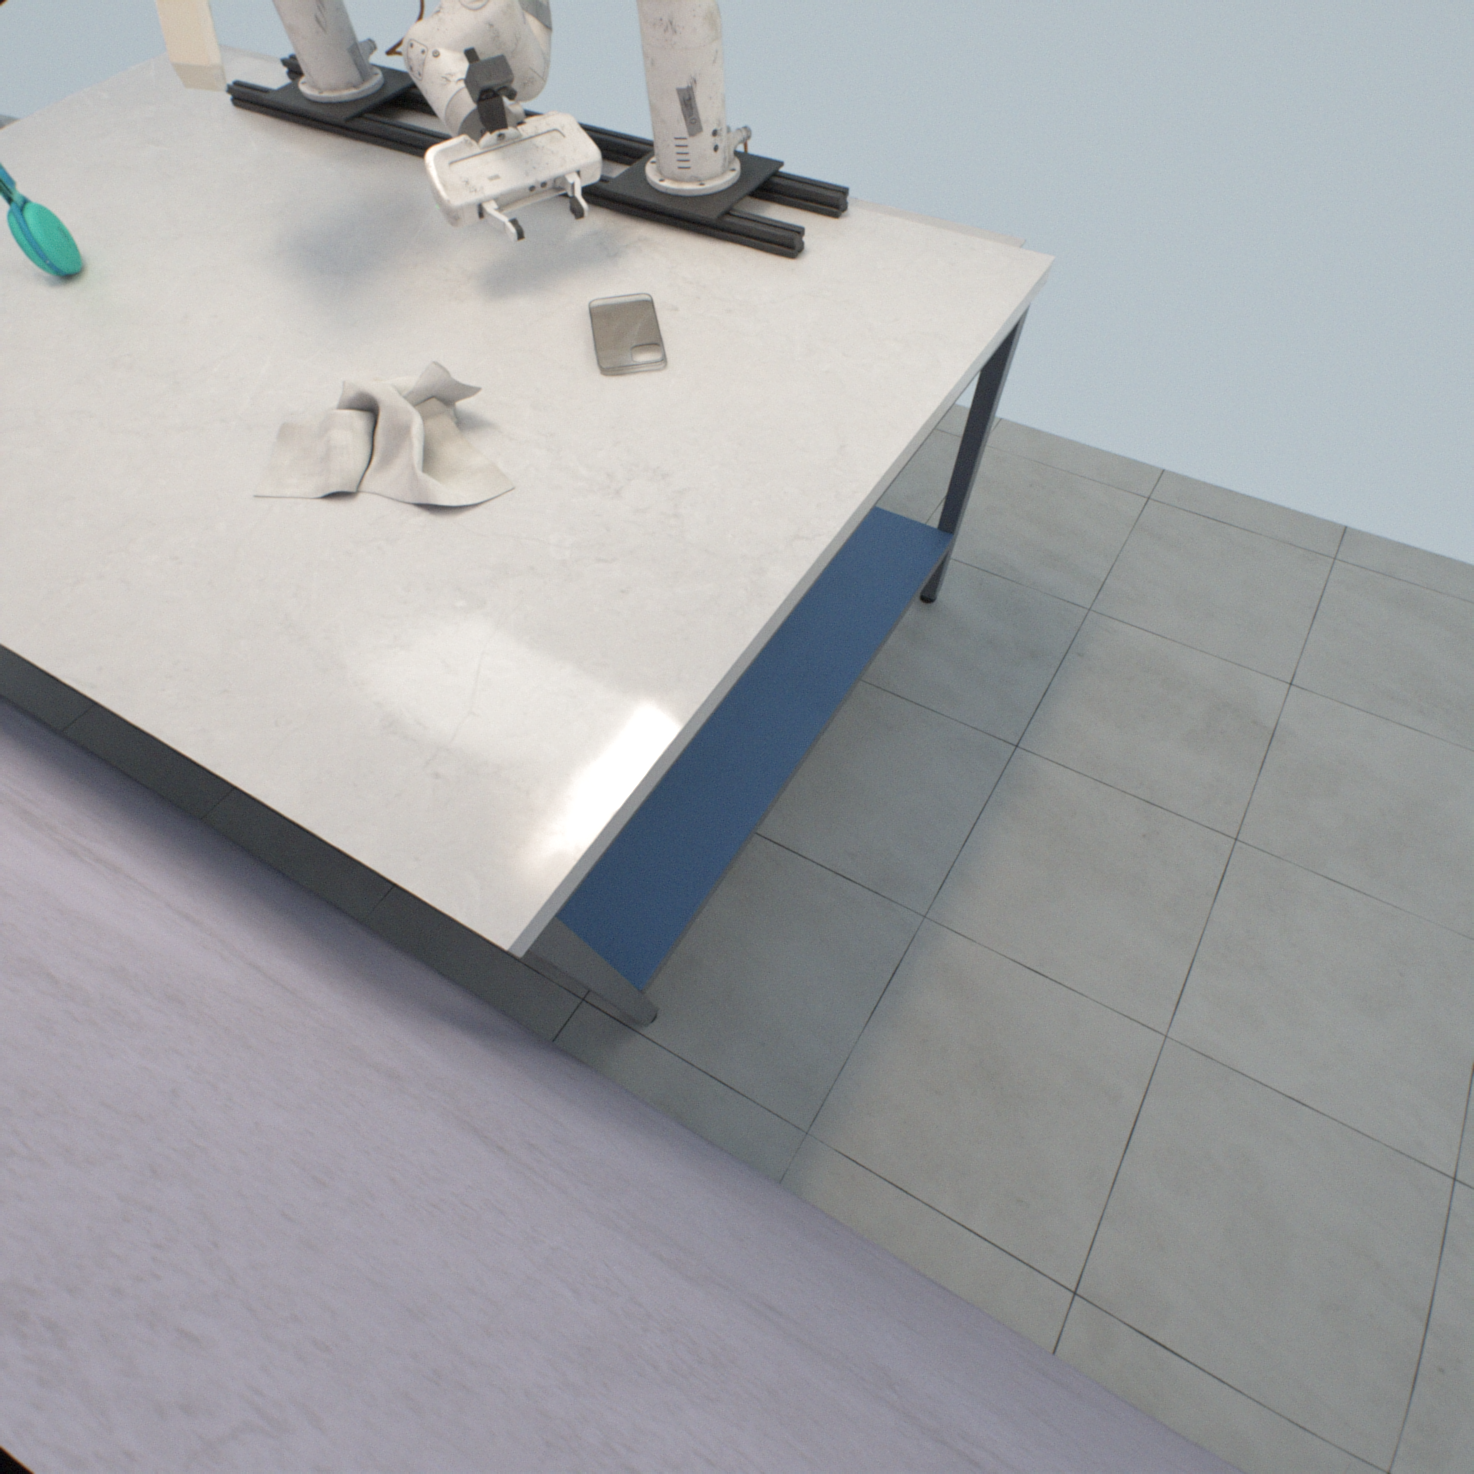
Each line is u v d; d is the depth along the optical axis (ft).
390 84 3.983
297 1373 0.459
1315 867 4.317
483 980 4.107
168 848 2.456
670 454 2.674
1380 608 5.226
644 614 2.318
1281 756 4.675
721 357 2.946
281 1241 0.591
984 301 3.094
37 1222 0.453
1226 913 4.198
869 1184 3.592
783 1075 3.839
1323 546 5.519
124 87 4.342
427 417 2.687
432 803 2.016
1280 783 4.584
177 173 3.795
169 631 2.328
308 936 2.384
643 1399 0.687
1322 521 5.642
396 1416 0.473
